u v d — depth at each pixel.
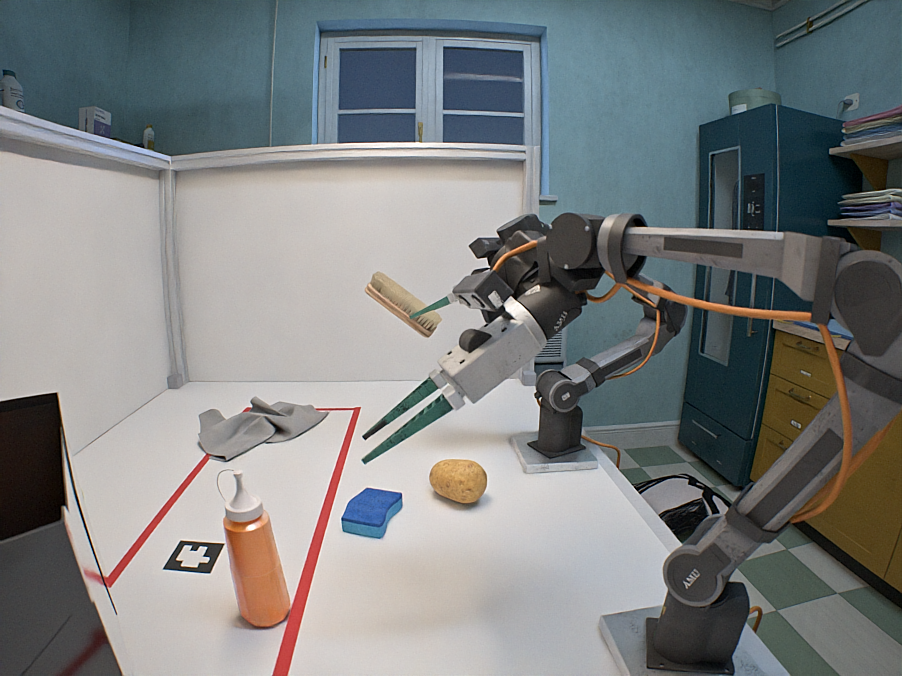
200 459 0.902
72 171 0.839
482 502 0.786
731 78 2.337
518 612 0.528
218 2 2.036
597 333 2.584
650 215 2.472
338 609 0.528
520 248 0.514
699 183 2.385
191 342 1.393
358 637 0.484
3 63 1.318
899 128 1.422
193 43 2.072
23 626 0.230
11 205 0.673
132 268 1.133
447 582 0.586
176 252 1.322
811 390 1.682
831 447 0.291
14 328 0.694
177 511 0.708
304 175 1.320
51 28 1.503
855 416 0.276
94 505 0.687
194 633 0.457
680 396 2.713
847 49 1.828
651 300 0.903
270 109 2.148
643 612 0.488
